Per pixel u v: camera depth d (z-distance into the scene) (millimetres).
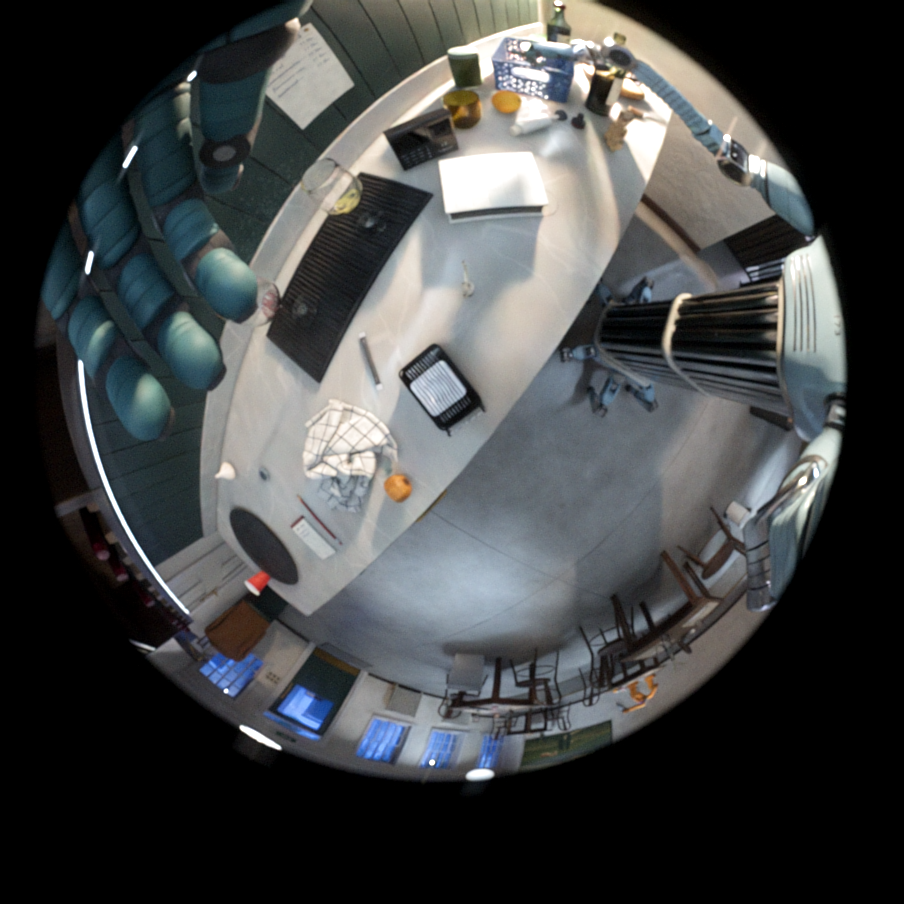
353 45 133
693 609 441
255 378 529
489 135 364
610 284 1139
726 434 992
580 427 1253
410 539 1533
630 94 212
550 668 1477
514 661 1544
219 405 519
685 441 1098
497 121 354
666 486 1145
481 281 407
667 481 1142
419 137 320
